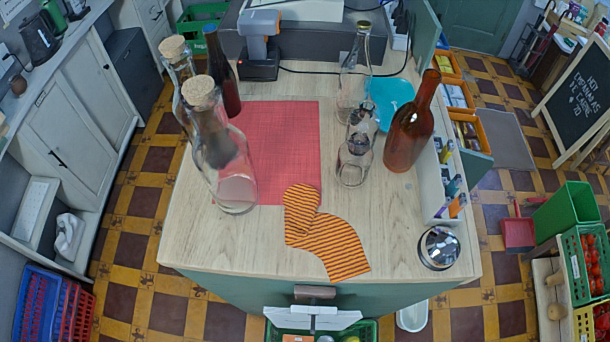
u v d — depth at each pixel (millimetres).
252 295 745
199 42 2215
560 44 1804
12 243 784
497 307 1309
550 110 1821
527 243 1487
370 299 712
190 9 2236
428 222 536
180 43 389
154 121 1926
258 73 726
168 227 542
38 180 1094
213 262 511
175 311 1301
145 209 1582
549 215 1384
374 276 504
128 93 1673
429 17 678
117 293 1319
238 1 797
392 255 523
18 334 867
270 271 506
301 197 576
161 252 516
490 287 1369
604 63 1222
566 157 1642
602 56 1229
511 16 2047
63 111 1103
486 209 1613
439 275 502
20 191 1028
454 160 637
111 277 1361
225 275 542
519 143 1878
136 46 1658
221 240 533
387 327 1288
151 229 1521
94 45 1263
